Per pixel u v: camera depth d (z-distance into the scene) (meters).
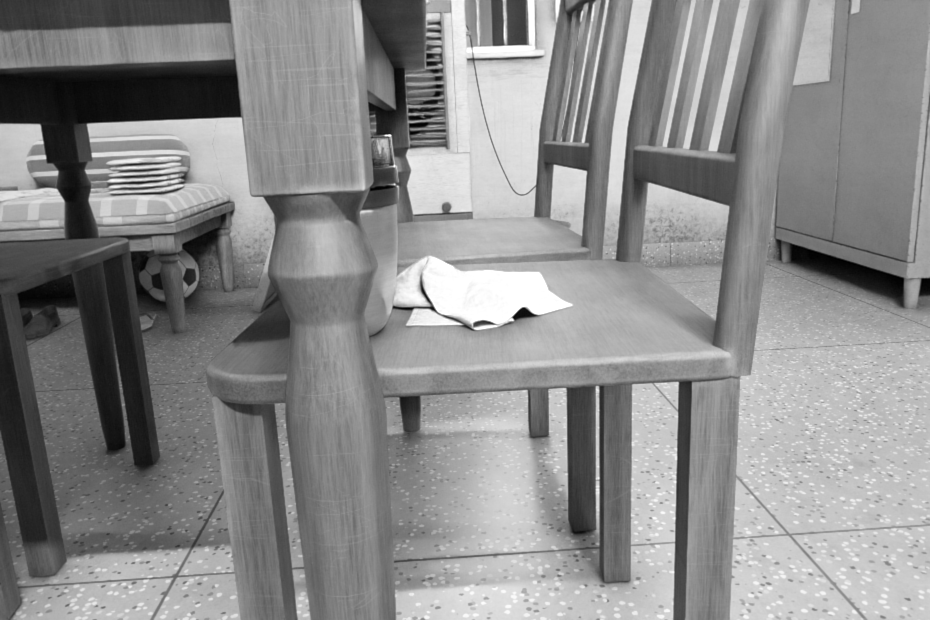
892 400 1.622
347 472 0.427
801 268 3.057
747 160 0.527
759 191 0.528
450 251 1.065
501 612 0.970
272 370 0.556
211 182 3.047
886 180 2.399
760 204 0.529
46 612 1.011
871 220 2.492
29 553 1.082
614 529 1.000
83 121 1.396
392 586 0.470
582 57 1.209
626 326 0.634
